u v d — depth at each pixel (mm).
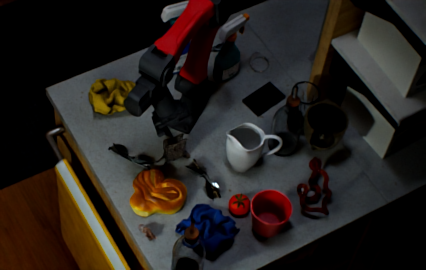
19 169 3571
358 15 2418
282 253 2399
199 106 2633
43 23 4007
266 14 2883
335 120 2533
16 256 3359
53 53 3911
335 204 2489
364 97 2524
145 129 2616
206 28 2399
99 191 2615
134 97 2252
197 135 2609
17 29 3984
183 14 2291
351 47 2430
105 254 2486
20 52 3910
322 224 2452
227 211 2468
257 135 2506
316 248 2751
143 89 2264
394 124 2467
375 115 2513
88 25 4007
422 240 3059
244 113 2658
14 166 3579
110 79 2717
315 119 2548
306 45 2813
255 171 2544
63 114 2639
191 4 2298
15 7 4058
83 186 2781
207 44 2438
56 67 3868
